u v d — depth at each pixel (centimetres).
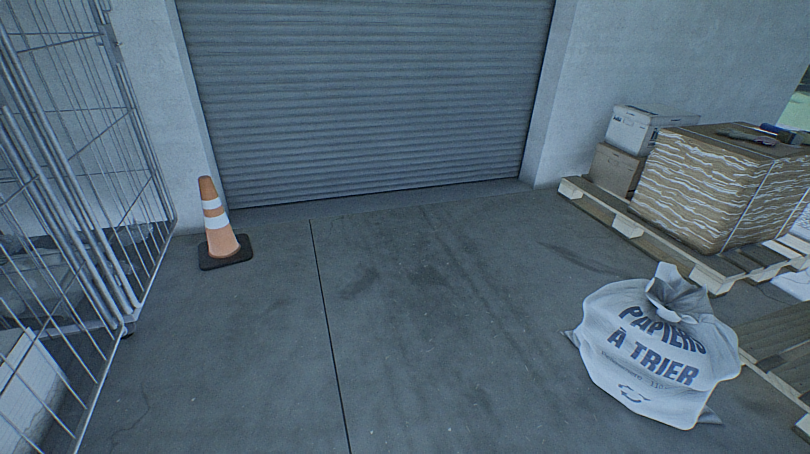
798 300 177.3
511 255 204.0
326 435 116.6
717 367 110.1
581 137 264.9
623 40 233.3
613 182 243.6
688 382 110.4
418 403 127.0
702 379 108.5
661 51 246.7
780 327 142.3
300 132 226.3
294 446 113.4
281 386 131.1
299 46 201.5
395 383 133.5
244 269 187.1
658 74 256.2
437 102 243.3
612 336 120.9
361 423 120.3
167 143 184.5
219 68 195.3
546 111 250.4
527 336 154.2
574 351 147.9
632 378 116.7
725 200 169.0
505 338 152.9
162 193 181.6
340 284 179.3
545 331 156.8
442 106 244.8
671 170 192.0
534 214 244.9
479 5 217.9
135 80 166.5
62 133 168.3
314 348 145.9
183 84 173.3
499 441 116.4
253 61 197.6
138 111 159.8
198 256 192.0
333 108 224.8
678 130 191.4
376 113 234.7
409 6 207.6
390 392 130.3
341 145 238.7
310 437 115.9
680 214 190.7
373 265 192.9
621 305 119.5
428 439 116.4
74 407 102.4
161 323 154.5
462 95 246.1
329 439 115.6
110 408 121.6
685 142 183.1
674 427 121.3
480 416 123.5
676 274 114.1
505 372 138.7
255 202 241.2
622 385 120.6
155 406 122.9
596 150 251.8
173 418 119.6
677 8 233.0
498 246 211.2
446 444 115.2
